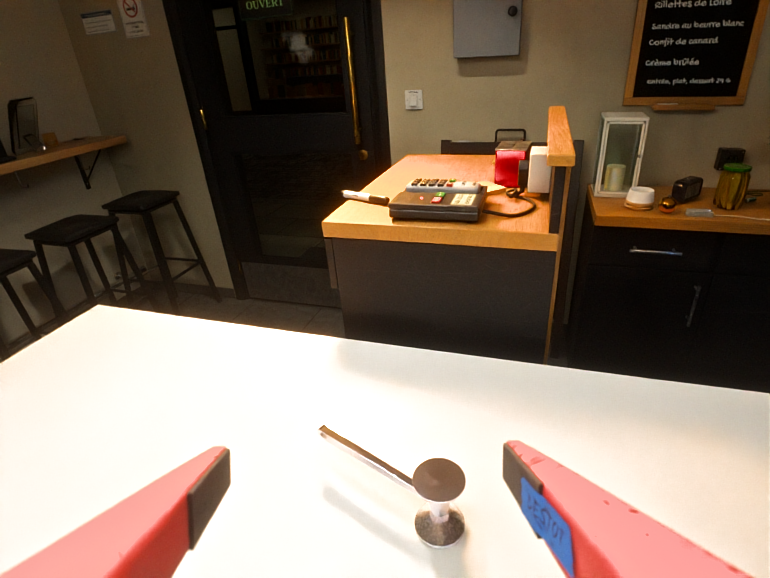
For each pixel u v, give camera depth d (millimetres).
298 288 2676
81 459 698
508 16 1662
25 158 1941
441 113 1965
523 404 754
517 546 539
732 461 623
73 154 2138
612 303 1727
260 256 2660
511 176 1039
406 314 964
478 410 748
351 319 1016
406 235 875
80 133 2458
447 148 1976
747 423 682
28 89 2172
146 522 84
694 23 1545
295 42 2020
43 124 2261
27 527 593
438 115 1973
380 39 1879
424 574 516
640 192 1561
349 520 583
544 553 529
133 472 671
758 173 1708
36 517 607
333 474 650
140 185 2674
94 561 71
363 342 945
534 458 117
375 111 2037
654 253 1550
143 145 2528
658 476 611
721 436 664
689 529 541
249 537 569
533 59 1762
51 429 762
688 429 681
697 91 1637
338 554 543
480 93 1879
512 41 1697
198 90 2260
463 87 1888
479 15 1688
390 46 1897
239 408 786
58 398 835
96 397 832
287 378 853
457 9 1700
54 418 786
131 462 689
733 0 1482
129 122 2482
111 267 2731
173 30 2131
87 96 2473
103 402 819
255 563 538
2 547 568
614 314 1745
